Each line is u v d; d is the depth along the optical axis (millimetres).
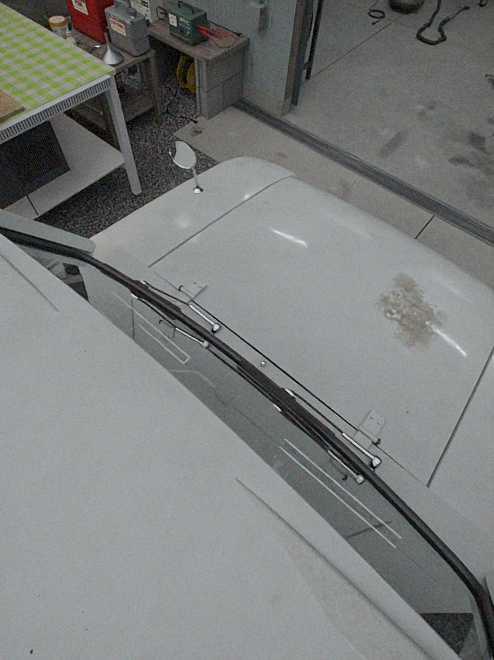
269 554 324
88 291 658
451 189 2447
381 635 301
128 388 393
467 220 2334
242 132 2682
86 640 277
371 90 3010
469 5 3873
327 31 3491
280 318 928
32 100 1574
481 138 2732
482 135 2753
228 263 1025
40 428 357
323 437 736
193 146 2589
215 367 687
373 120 2805
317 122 2770
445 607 480
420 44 3421
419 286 1054
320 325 928
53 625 279
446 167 2557
